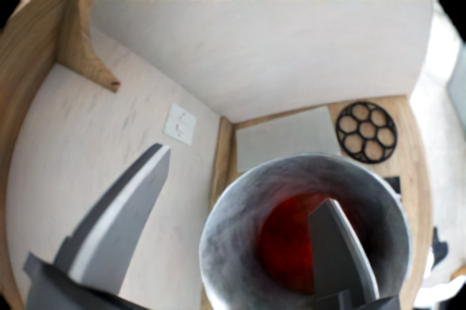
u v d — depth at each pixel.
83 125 0.191
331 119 0.359
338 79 0.286
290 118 0.423
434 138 0.506
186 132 0.385
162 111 0.338
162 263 0.292
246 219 0.318
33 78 0.074
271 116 0.476
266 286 0.281
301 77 0.313
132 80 0.270
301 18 0.176
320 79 0.304
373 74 0.230
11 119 0.053
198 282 0.368
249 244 0.334
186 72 0.338
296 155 0.197
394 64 0.173
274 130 0.445
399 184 0.214
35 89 0.093
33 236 0.089
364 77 0.250
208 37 0.242
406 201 0.194
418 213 0.163
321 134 0.359
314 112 0.384
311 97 0.372
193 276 0.358
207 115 0.475
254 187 0.270
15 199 0.072
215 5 0.175
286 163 0.218
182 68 0.325
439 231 0.326
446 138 0.397
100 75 0.185
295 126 0.409
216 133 0.505
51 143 0.141
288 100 0.404
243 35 0.234
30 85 0.074
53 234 0.124
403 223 0.093
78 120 0.182
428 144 0.553
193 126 0.407
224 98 0.431
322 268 0.057
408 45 0.108
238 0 0.164
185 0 0.163
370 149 0.281
